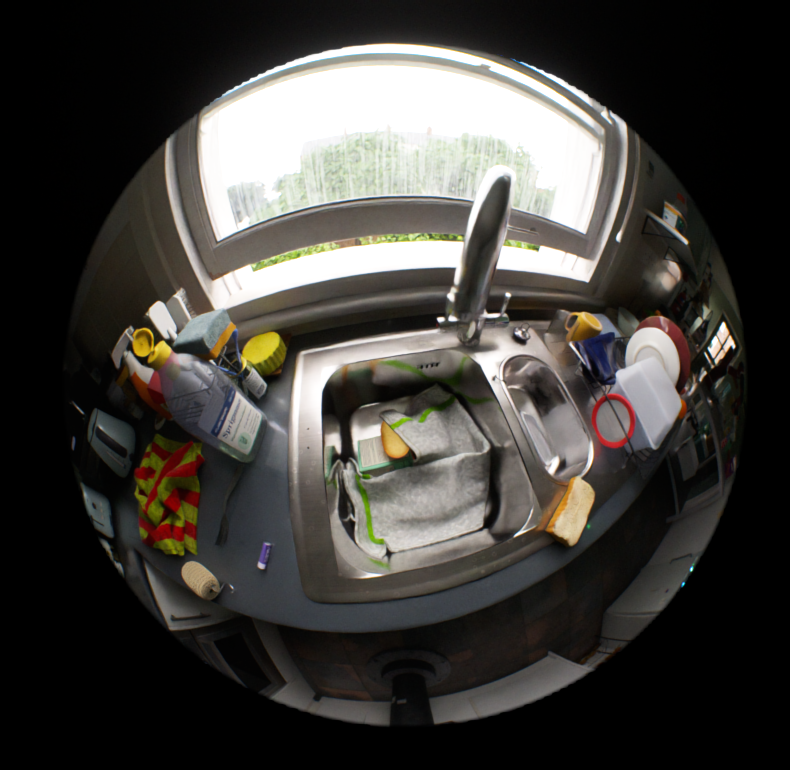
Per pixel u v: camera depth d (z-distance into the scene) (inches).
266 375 15.41
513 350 17.80
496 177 4.11
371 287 17.17
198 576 4.63
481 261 5.24
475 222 4.74
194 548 6.86
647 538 23.20
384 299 17.05
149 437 11.18
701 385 17.14
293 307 16.62
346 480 14.46
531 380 18.95
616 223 11.22
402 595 7.72
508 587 7.62
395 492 15.84
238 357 11.50
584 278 19.85
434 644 20.85
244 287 18.12
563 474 13.76
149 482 7.44
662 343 9.44
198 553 6.84
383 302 17.11
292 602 6.76
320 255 23.89
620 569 21.42
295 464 11.95
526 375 18.94
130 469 7.76
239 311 14.99
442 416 20.62
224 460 11.61
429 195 12.66
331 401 16.83
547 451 15.92
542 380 17.85
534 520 9.91
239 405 10.33
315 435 13.18
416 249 23.39
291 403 14.42
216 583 5.52
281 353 15.61
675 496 22.06
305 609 6.62
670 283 17.75
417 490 16.10
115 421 6.85
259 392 13.94
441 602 7.48
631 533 27.55
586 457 12.26
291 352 17.53
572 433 14.54
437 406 21.40
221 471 11.09
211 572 6.30
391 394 21.19
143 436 11.02
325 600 7.16
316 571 8.28
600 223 13.03
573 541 7.76
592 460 11.56
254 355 14.49
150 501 6.20
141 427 11.54
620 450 11.08
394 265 17.20
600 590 19.90
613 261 15.60
